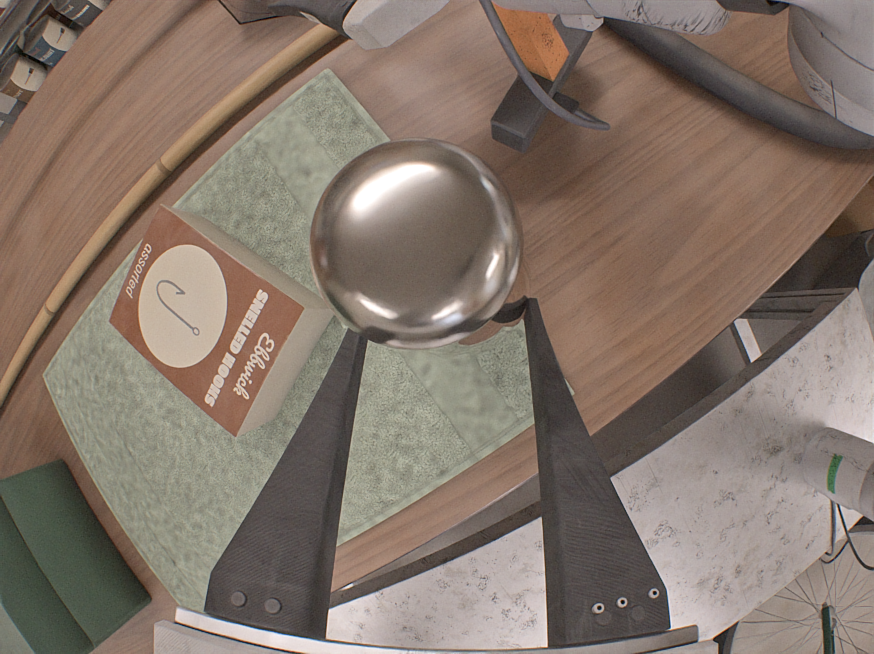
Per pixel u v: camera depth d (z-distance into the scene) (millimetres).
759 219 315
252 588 98
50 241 378
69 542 327
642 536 524
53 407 387
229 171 349
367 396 347
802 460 497
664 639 94
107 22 363
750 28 302
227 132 352
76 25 1039
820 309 521
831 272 941
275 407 338
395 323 81
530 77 201
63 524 334
